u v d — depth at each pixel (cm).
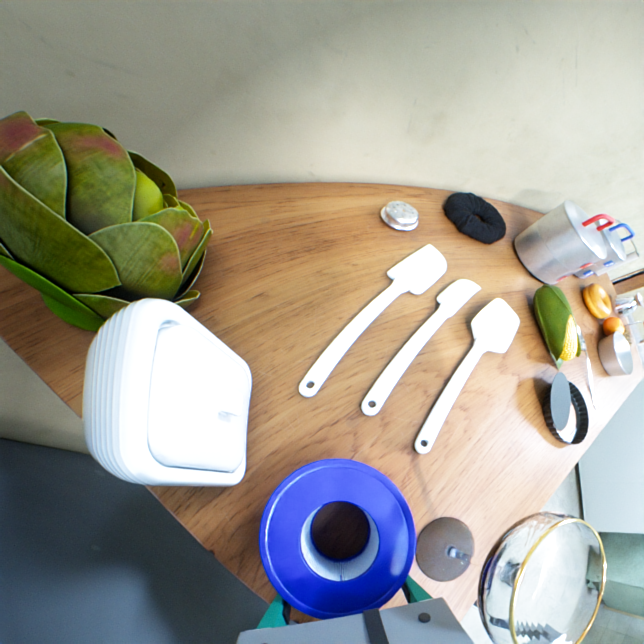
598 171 13.9
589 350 43.3
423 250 14.2
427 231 13.6
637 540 177.7
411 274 14.5
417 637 8.8
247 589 20.1
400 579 14.4
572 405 40.4
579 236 19.1
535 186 16.4
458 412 24.2
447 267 17.7
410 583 15.0
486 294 23.0
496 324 24.1
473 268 20.3
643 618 188.7
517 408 30.8
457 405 23.9
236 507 8.7
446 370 21.9
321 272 8.2
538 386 33.3
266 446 10.2
